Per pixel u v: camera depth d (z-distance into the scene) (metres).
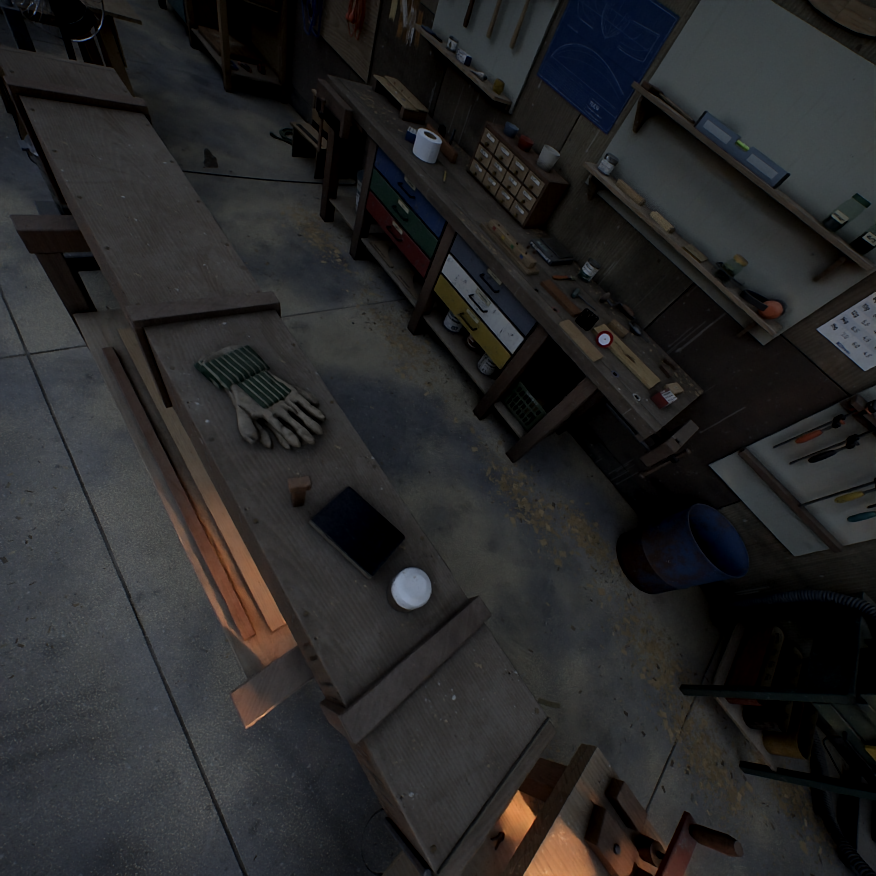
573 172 2.087
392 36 2.630
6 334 1.632
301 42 3.353
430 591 0.562
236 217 2.610
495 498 2.191
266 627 0.955
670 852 0.761
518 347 2.030
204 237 0.846
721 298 1.790
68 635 1.222
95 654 1.223
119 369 1.136
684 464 2.224
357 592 0.576
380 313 2.663
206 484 1.068
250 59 3.616
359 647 0.538
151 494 1.524
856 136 1.337
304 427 0.659
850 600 1.699
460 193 2.117
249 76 3.485
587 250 2.185
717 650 2.233
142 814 1.088
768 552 2.063
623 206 1.951
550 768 0.998
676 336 2.008
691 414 2.095
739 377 1.869
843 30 1.288
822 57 1.328
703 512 2.118
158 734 1.183
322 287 2.572
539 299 1.814
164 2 3.838
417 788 0.481
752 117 1.504
